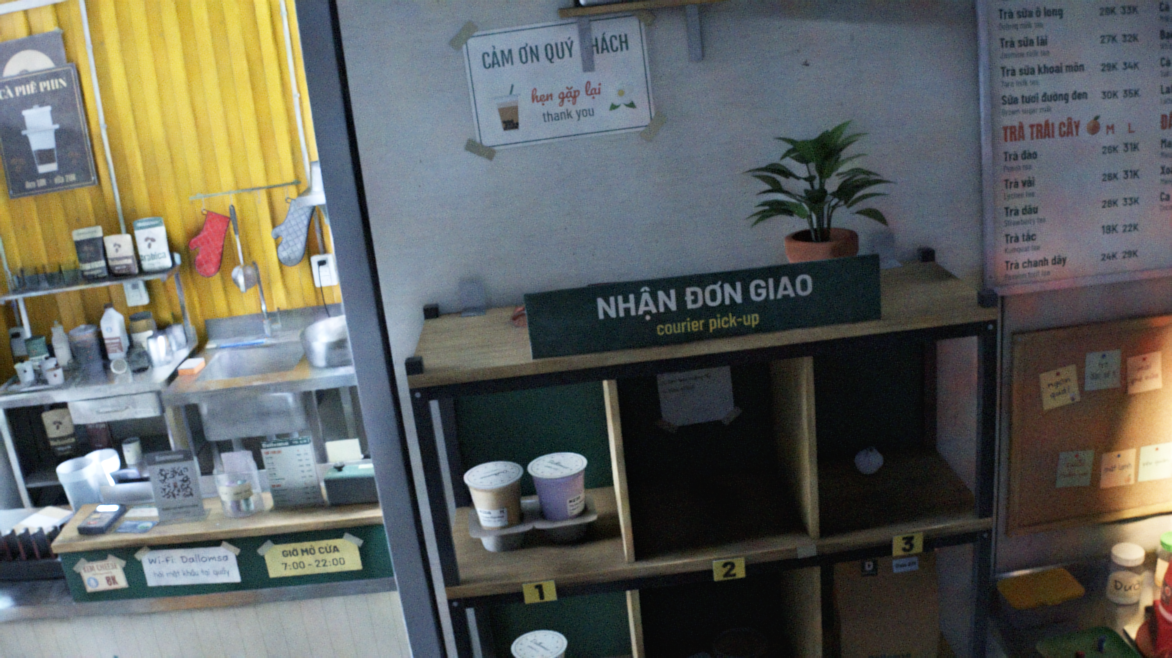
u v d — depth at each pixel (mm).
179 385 3916
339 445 2385
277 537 2253
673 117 1851
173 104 4189
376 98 1822
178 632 2330
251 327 4425
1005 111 1854
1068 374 2010
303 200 4049
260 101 4203
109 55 4095
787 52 1823
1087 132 1869
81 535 2260
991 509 1734
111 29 4064
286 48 4112
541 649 1908
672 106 1845
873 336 1636
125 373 4135
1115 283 1971
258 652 2351
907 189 1903
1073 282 1951
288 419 3980
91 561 2258
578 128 1849
